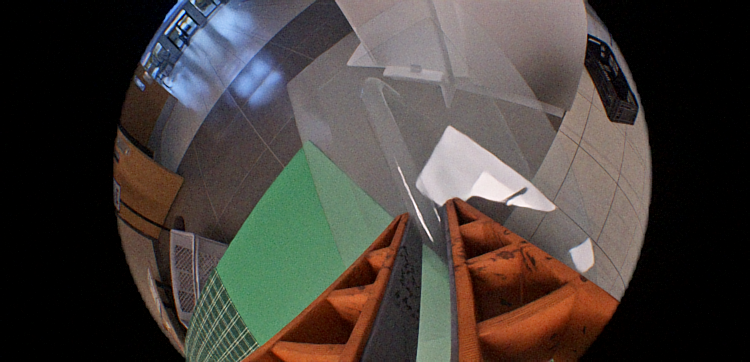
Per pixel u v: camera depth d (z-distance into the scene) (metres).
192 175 1.731
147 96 2.181
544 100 0.765
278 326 0.254
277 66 1.737
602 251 0.628
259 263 0.294
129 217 1.244
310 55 1.618
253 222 0.320
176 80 3.966
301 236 0.286
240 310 0.280
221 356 0.260
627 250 0.524
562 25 0.407
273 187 0.327
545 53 0.561
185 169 1.842
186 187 1.726
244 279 0.295
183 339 0.979
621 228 0.598
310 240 0.280
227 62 2.322
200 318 0.303
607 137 0.755
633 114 0.564
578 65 0.499
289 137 1.375
